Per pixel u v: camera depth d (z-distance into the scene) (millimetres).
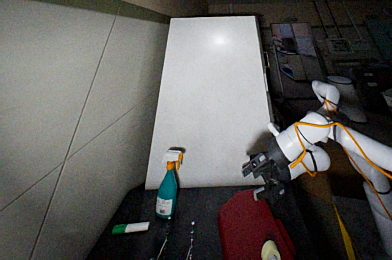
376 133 1692
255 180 613
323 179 1177
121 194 560
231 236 440
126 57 623
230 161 641
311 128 428
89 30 461
